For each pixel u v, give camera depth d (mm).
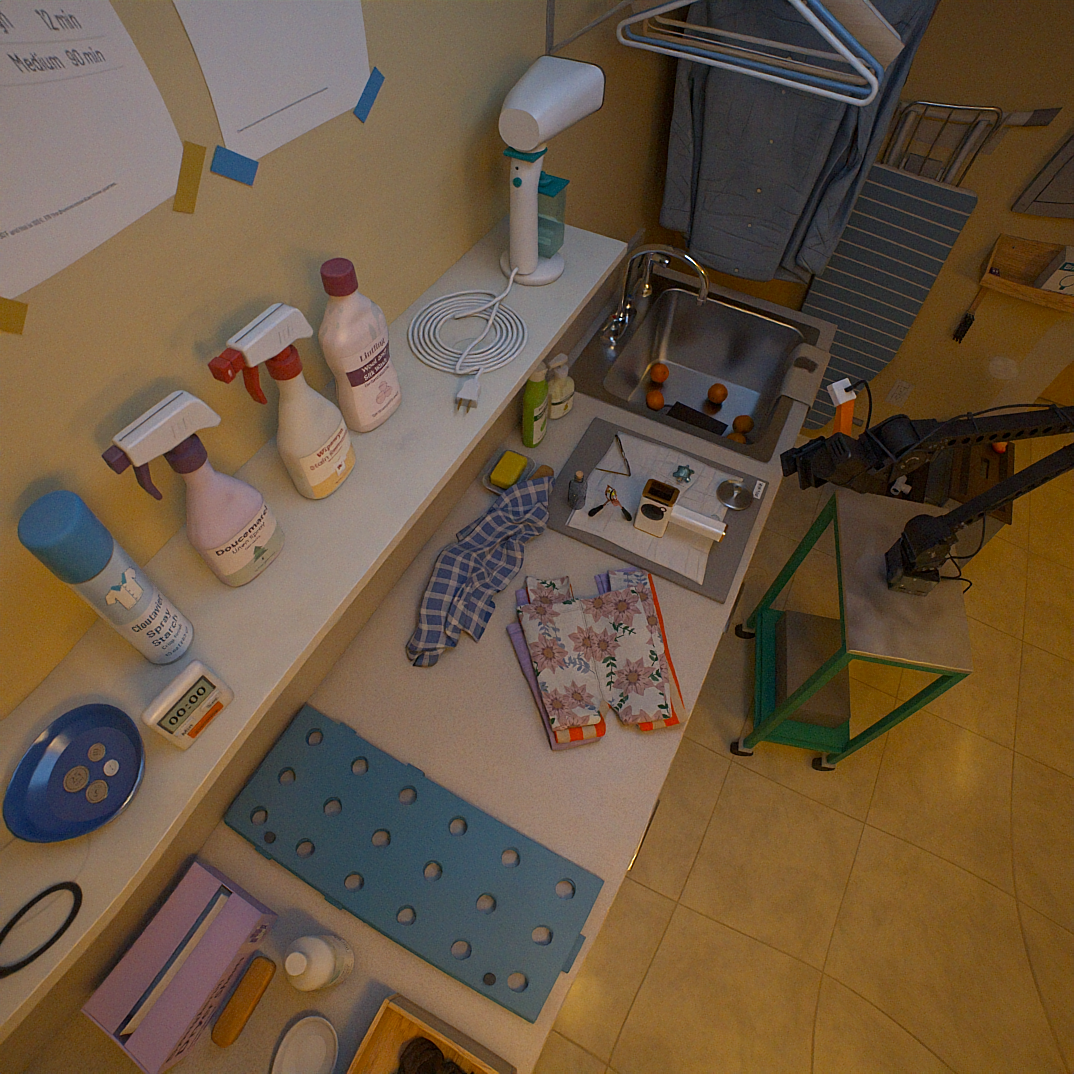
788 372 1610
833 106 1249
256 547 626
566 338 1559
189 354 605
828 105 1262
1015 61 1470
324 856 925
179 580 649
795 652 1792
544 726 1075
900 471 964
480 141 905
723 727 1983
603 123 1271
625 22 921
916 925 1639
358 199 731
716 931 1642
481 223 1008
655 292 1784
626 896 1700
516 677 1124
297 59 555
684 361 1962
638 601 1165
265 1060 792
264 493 717
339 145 663
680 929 1647
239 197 577
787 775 1898
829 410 2368
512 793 1011
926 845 1761
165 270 538
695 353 1922
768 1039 1492
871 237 1826
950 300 1901
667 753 1053
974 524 1983
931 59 1507
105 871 484
